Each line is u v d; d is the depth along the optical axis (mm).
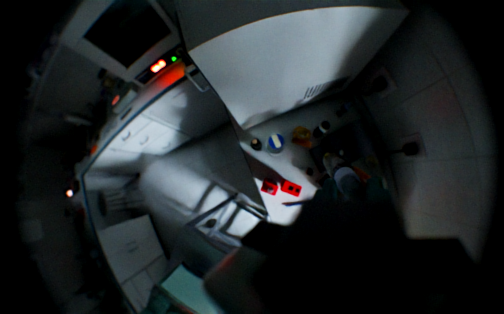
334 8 111
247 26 128
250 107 364
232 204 1424
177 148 1545
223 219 1430
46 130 503
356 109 470
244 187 1413
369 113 416
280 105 422
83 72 476
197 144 1507
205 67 174
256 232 65
